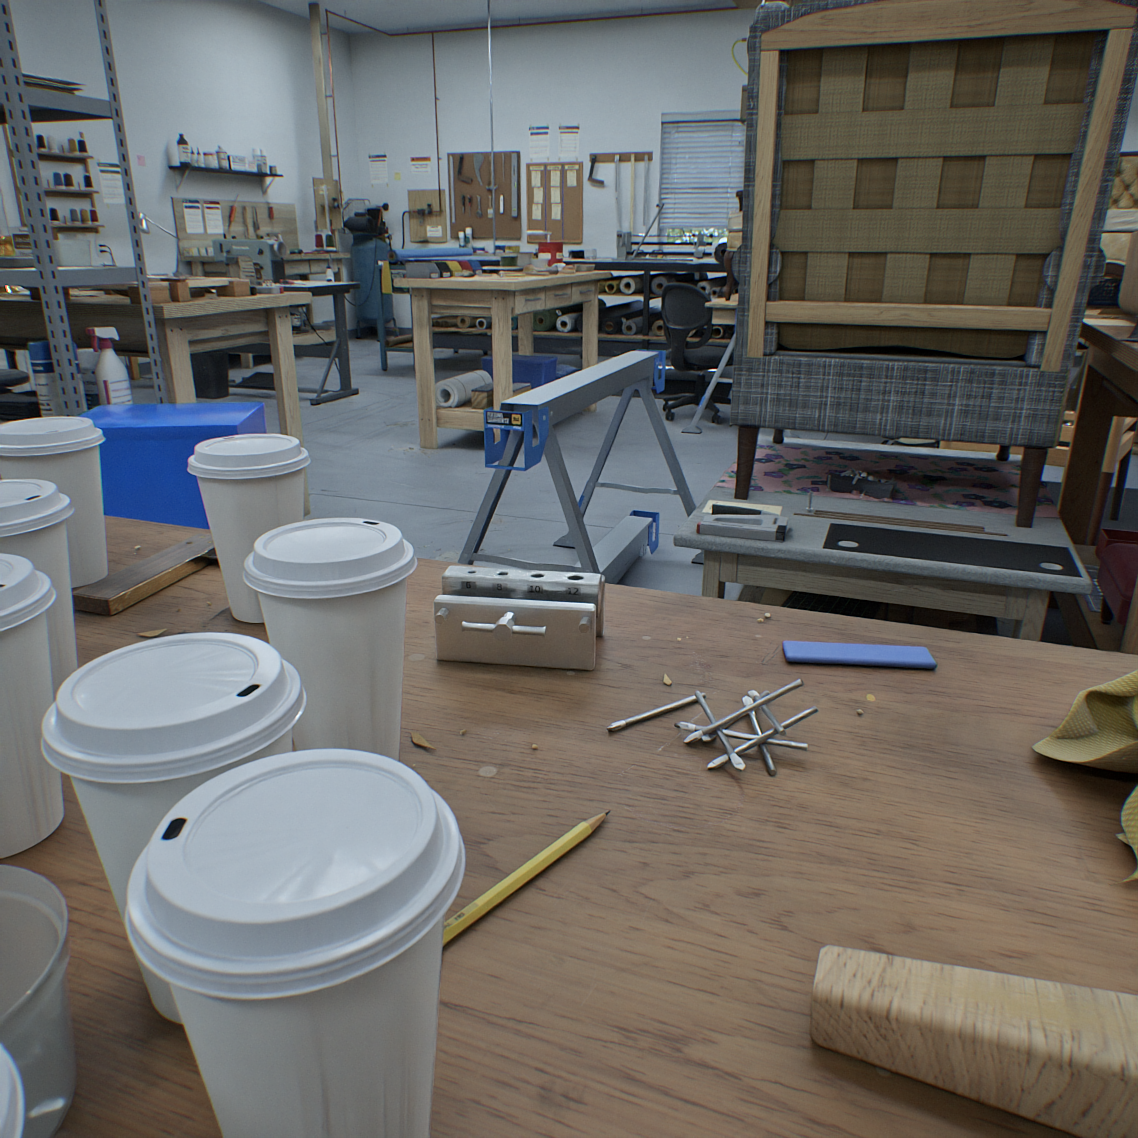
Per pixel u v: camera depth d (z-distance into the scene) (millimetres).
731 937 411
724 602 788
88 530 807
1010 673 661
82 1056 350
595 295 5534
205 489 699
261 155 7989
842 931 415
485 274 4721
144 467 1987
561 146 8762
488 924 418
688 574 3000
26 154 2255
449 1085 339
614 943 407
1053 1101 317
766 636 721
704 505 2173
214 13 7423
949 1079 332
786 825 489
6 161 5910
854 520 2059
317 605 464
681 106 8274
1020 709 611
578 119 8626
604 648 699
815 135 1909
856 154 1899
